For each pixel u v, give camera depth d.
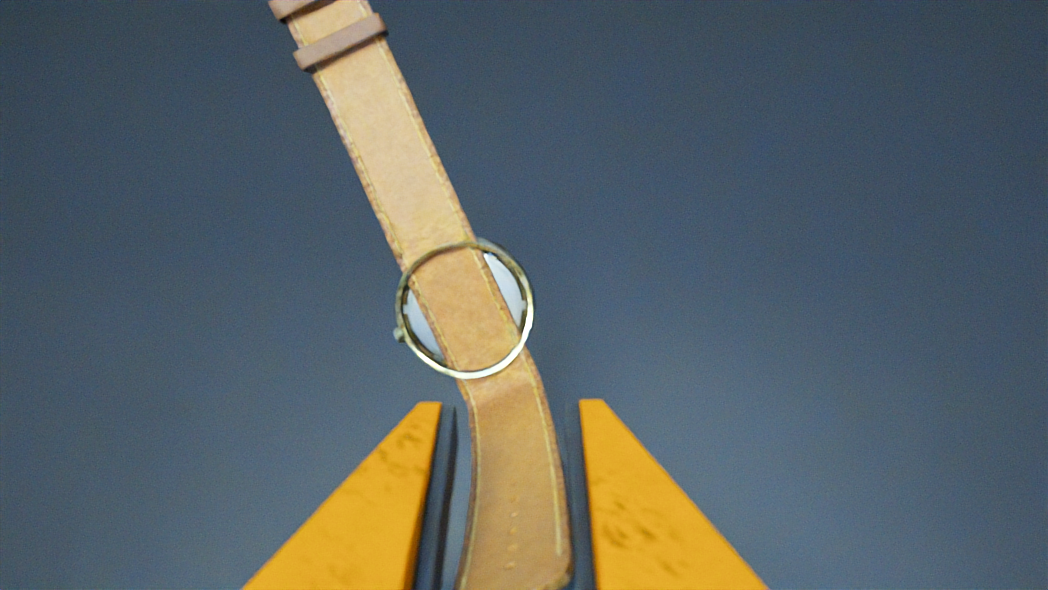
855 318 0.353
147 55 0.481
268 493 0.346
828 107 0.407
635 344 0.359
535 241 0.390
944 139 0.391
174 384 0.376
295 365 0.374
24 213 0.435
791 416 0.336
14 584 0.341
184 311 0.394
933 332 0.346
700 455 0.333
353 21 0.138
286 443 0.356
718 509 0.322
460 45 0.456
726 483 0.326
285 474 0.350
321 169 0.426
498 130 0.425
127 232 0.421
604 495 0.081
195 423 0.366
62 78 0.480
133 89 0.469
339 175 0.423
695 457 0.333
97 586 0.336
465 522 0.331
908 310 0.352
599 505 0.080
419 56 0.456
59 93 0.475
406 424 0.096
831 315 0.355
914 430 0.328
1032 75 0.402
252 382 0.372
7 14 0.513
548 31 0.454
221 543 0.339
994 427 0.325
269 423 0.362
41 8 0.512
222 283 0.399
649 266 0.377
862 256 0.367
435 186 0.139
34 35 0.501
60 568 0.342
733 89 0.420
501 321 0.142
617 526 0.077
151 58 0.480
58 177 0.444
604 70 0.436
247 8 0.491
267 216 0.416
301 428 0.359
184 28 0.489
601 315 0.368
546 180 0.406
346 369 0.370
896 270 0.362
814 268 0.367
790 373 0.345
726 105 0.415
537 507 0.101
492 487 0.114
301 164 0.429
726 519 0.320
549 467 0.112
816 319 0.355
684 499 0.080
